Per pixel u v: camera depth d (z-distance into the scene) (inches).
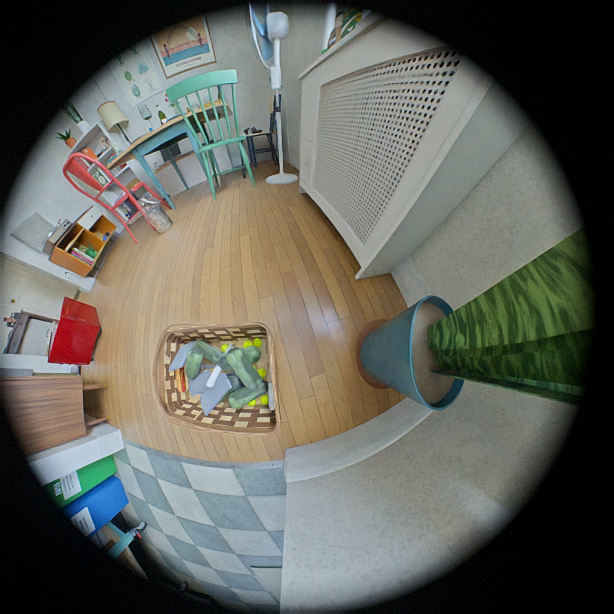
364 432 11.07
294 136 29.16
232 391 12.86
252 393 12.82
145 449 8.71
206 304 19.11
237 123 13.26
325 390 14.94
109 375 13.06
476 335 3.08
